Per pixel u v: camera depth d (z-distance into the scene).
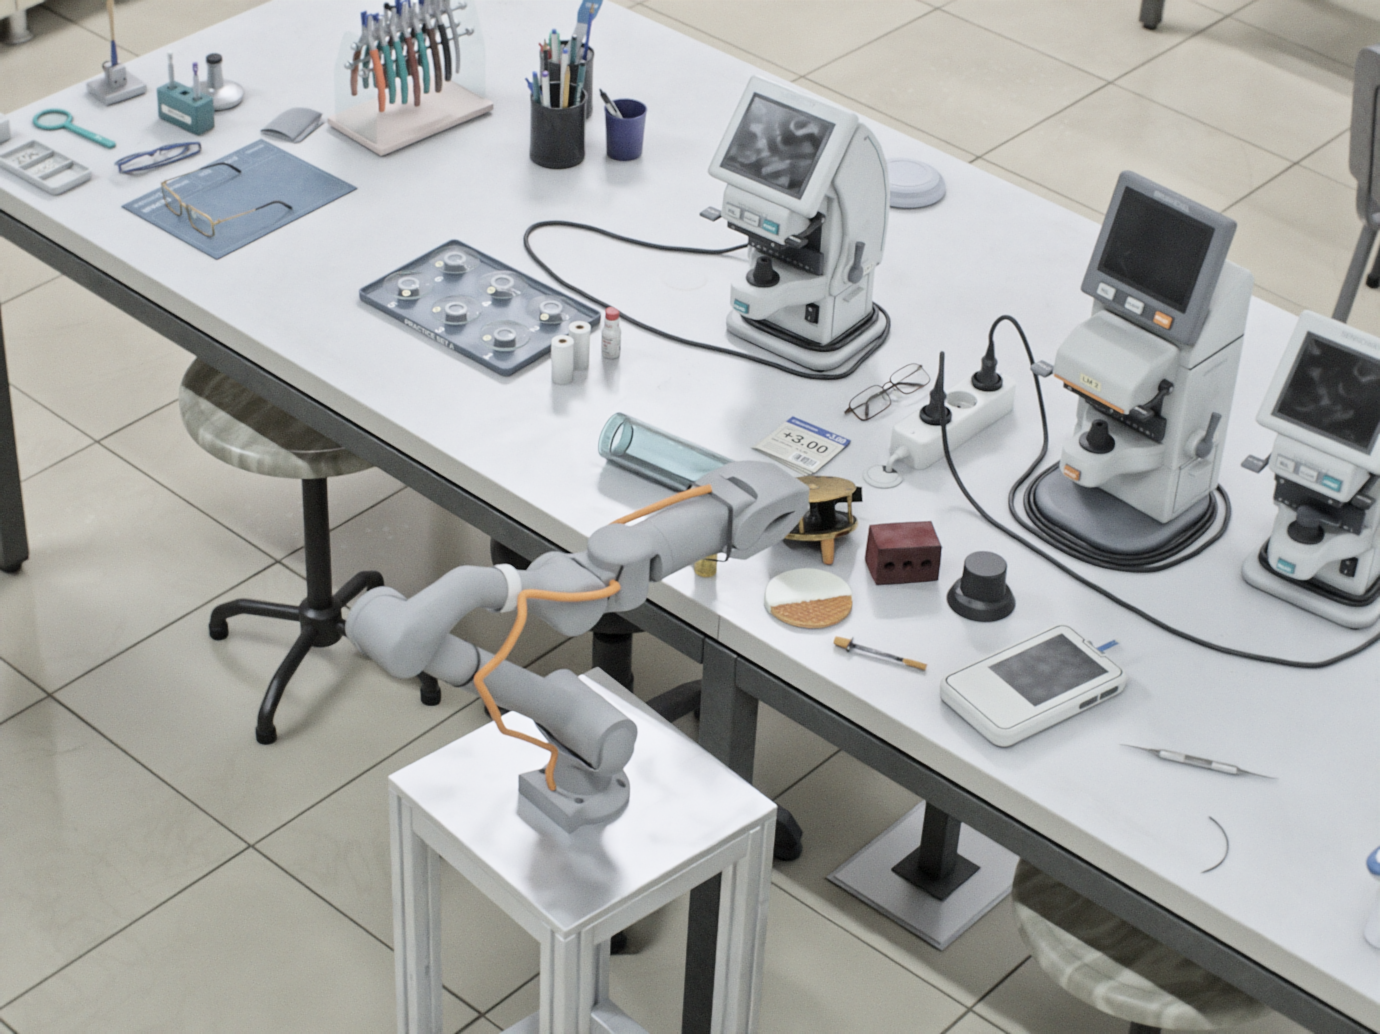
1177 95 5.836
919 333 3.674
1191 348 3.183
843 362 3.612
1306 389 3.059
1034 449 3.476
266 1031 3.666
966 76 5.856
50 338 4.941
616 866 3.007
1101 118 5.739
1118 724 3.069
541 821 3.058
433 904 3.209
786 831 3.940
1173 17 6.126
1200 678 3.137
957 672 3.091
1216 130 5.722
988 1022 3.736
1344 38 6.091
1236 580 3.282
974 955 3.833
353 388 3.521
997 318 3.455
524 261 3.774
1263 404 3.079
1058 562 3.284
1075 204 5.455
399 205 3.878
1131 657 3.162
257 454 3.817
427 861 3.166
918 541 3.232
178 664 4.251
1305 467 3.063
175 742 4.110
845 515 3.313
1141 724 3.070
